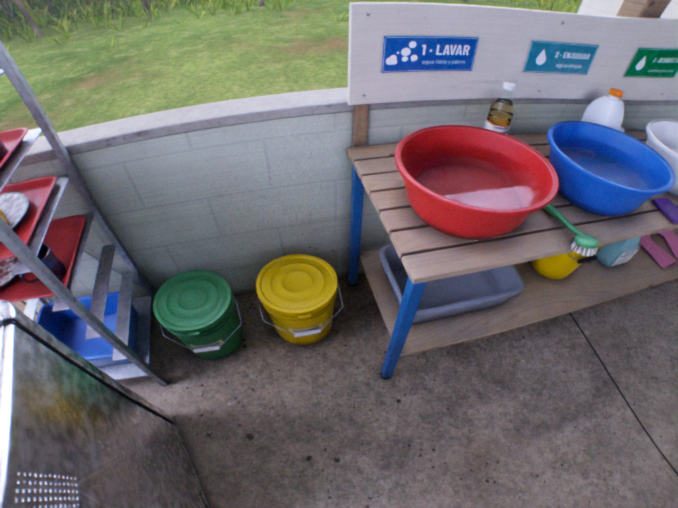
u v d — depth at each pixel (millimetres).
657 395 1242
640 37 937
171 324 1151
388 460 1139
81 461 523
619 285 1375
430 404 1278
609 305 1558
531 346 1431
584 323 1497
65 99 3303
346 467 1123
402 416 1249
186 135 964
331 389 1323
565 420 1204
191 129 950
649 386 1270
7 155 669
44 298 1341
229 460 1128
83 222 995
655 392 1251
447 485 1071
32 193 870
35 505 391
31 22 5464
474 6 798
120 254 1208
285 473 1105
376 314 1549
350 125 1065
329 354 1422
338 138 1093
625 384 1285
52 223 1003
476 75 970
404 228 877
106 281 1081
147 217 1158
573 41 917
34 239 752
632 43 950
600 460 1090
